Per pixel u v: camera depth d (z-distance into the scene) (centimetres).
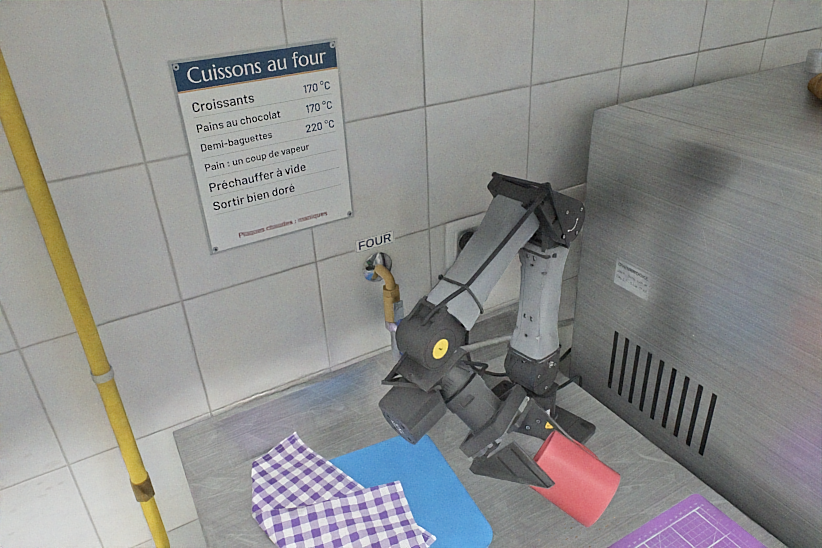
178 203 82.5
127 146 76.7
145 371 89.8
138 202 80.0
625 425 105.5
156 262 84.2
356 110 89.8
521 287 94.4
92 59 71.2
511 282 120.0
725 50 123.9
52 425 86.1
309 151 88.6
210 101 79.2
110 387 83.3
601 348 112.8
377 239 100.5
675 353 97.9
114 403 84.4
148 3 71.7
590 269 109.5
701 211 86.5
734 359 88.6
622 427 105.1
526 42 99.7
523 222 78.8
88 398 87.1
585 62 107.3
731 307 86.6
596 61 108.5
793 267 77.3
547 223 83.3
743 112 93.9
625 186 97.2
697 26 117.3
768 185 77.1
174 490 100.5
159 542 97.6
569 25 102.5
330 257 97.6
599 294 109.3
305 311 99.3
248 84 80.7
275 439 103.4
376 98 90.6
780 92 102.5
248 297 93.2
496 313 118.3
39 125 71.2
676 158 87.7
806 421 81.6
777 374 83.4
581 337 116.9
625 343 106.9
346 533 88.0
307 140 87.7
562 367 139.1
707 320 90.8
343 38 84.7
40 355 81.5
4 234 73.9
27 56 68.1
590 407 109.6
